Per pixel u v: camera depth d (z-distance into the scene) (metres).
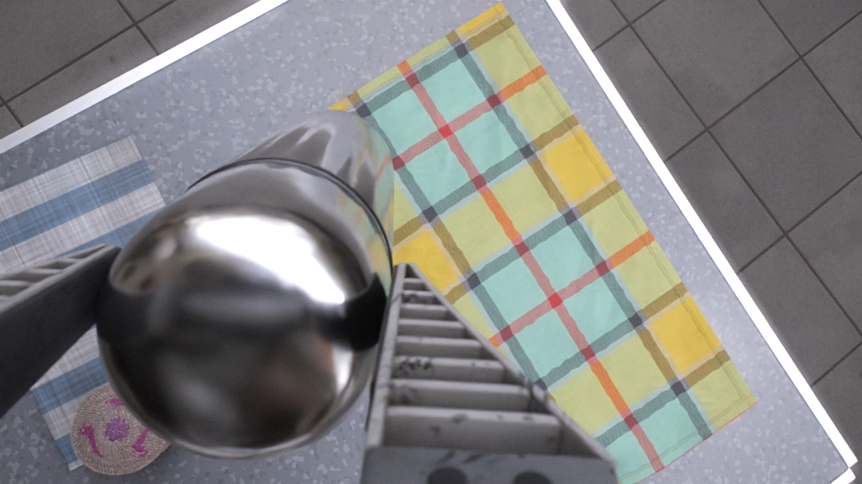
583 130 0.639
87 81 1.294
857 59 1.512
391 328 0.111
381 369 0.096
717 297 0.641
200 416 0.128
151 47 1.316
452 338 0.115
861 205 1.479
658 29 1.458
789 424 0.637
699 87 1.457
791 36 1.497
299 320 0.125
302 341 0.126
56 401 0.557
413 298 0.130
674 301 0.634
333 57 0.616
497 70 0.634
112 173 0.580
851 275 1.459
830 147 1.483
